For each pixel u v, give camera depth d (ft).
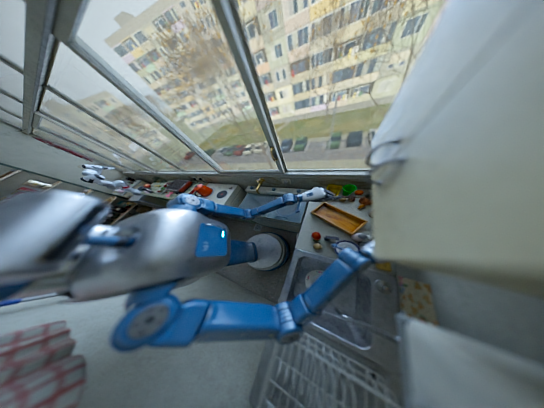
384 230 0.801
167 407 1.291
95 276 0.907
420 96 0.755
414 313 1.377
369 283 1.864
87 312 2.065
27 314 1.797
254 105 1.685
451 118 0.502
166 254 1.075
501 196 0.308
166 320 0.930
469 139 0.414
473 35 0.492
